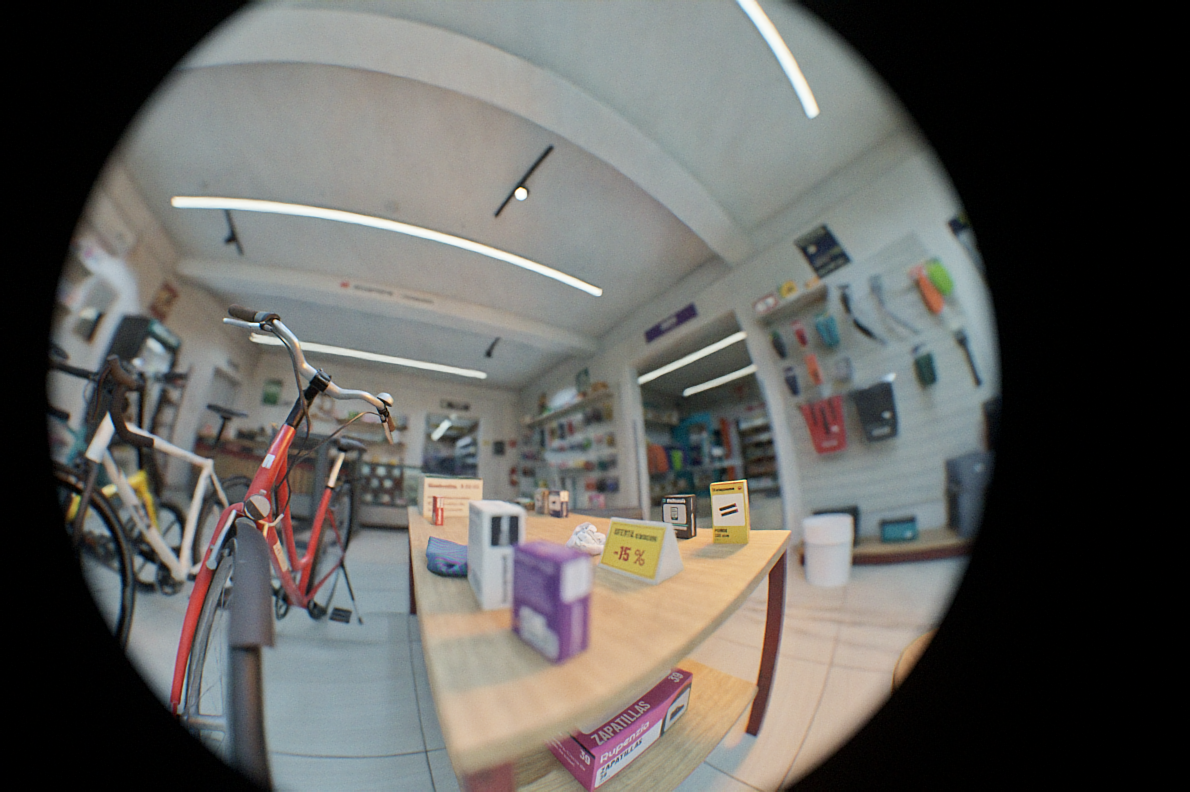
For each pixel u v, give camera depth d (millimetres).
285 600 523
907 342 660
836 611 464
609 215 1959
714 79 737
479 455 5716
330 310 3132
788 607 664
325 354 4427
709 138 1129
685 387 6253
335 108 927
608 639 204
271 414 3903
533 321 3599
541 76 822
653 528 397
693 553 435
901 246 595
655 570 342
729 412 5803
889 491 688
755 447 4972
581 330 3862
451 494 1107
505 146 1406
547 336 3626
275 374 4127
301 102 799
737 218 1710
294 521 2291
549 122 1084
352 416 4536
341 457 941
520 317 3516
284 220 1653
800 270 1395
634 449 3033
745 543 409
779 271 1575
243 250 1801
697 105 936
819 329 1175
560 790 151
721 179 1408
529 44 746
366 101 948
